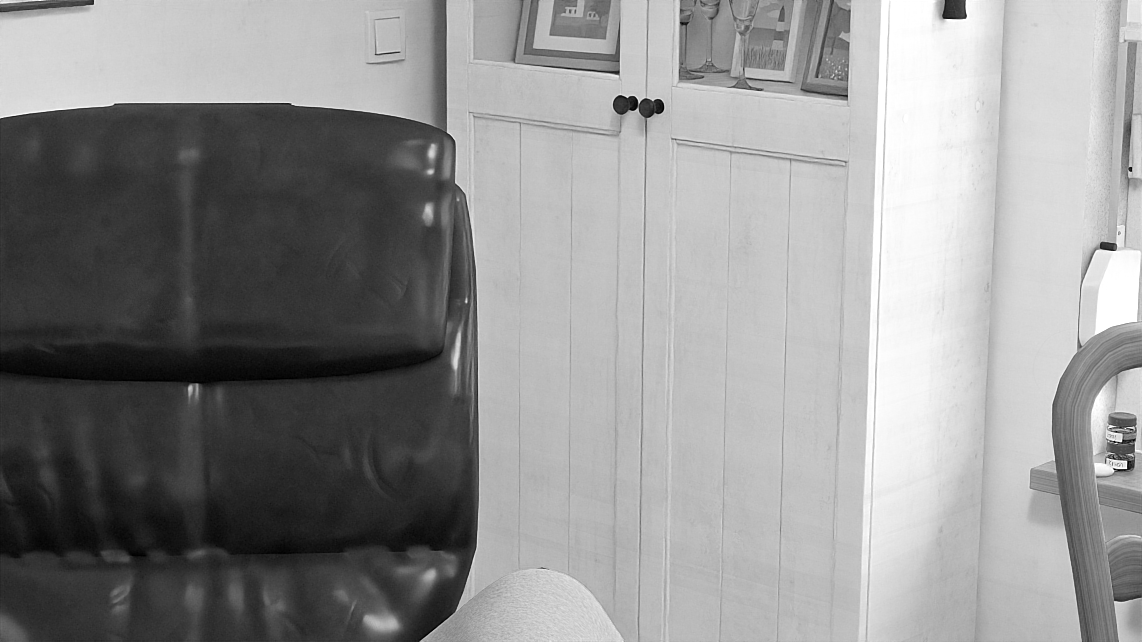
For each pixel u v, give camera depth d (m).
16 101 3.286
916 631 3.491
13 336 2.629
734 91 3.375
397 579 2.723
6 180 2.627
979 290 3.480
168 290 2.645
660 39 3.444
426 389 2.703
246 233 2.653
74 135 2.650
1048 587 3.538
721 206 3.430
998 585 3.596
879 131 3.229
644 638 3.649
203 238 2.656
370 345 2.664
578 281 3.634
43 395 2.674
